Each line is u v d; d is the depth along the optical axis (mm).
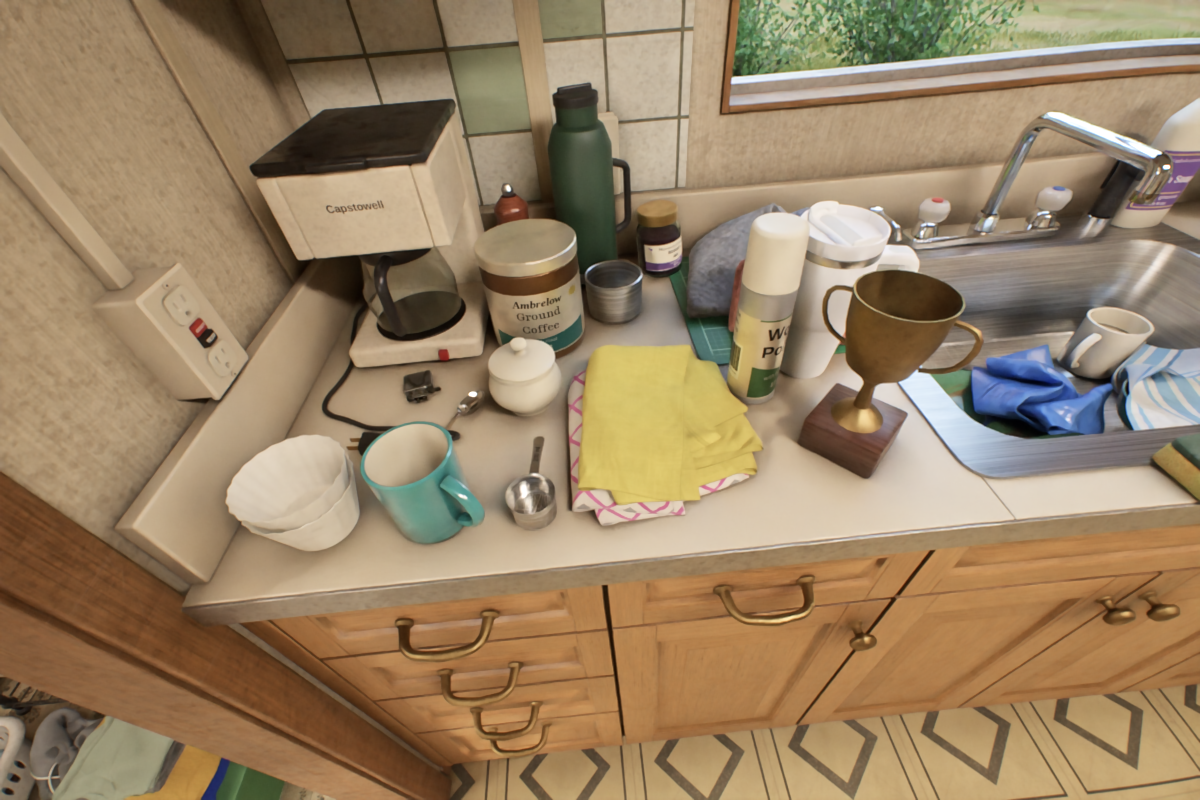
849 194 851
